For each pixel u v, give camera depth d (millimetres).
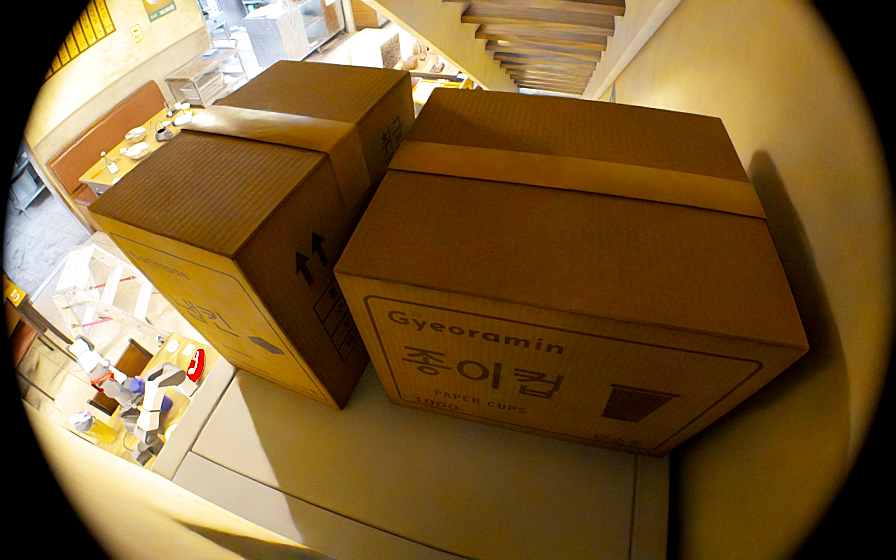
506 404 407
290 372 433
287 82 432
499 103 437
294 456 455
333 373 441
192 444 464
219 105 407
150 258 328
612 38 1916
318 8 5912
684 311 253
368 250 299
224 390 512
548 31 2334
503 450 453
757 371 261
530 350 309
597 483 424
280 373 455
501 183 346
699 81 638
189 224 283
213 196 303
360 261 292
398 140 451
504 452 452
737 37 489
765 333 239
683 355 266
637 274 275
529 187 341
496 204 328
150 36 3679
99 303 2276
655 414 348
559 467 438
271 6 5043
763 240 292
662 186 334
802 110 323
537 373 336
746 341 238
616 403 347
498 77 3424
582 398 355
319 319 385
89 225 3533
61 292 2113
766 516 265
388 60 4284
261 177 316
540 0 1584
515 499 418
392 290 288
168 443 463
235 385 515
